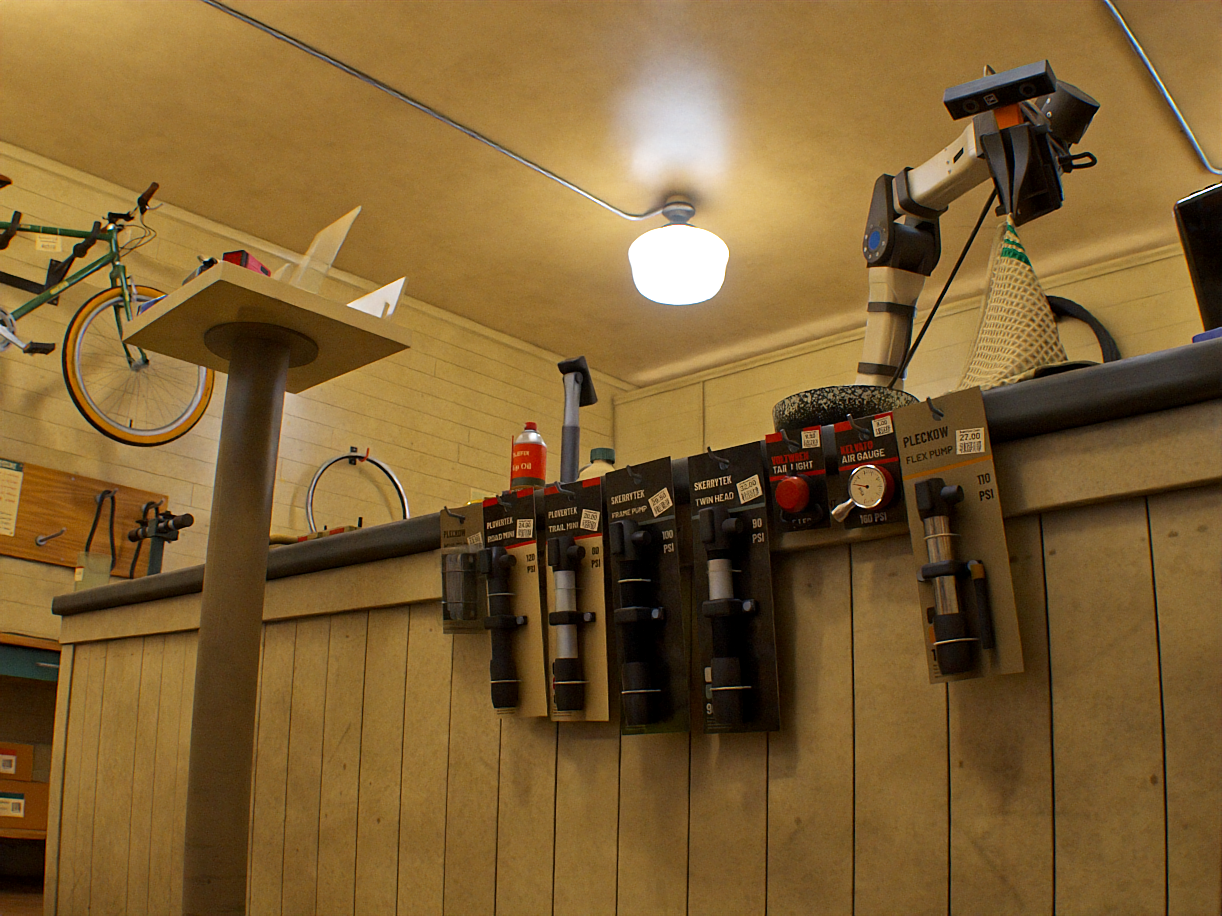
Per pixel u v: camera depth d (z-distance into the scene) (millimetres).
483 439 5916
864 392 1082
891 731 960
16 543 3936
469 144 4252
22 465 4004
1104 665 842
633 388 6901
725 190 4564
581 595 1205
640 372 6678
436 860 1330
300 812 1552
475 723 1335
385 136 4191
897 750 952
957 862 886
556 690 1171
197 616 1865
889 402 1086
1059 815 836
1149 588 830
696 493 1116
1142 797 793
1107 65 3541
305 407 5102
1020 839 853
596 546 1199
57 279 4246
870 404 1081
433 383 5722
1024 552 913
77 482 4174
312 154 4311
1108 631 846
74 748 2192
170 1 3333
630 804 1144
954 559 893
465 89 3886
